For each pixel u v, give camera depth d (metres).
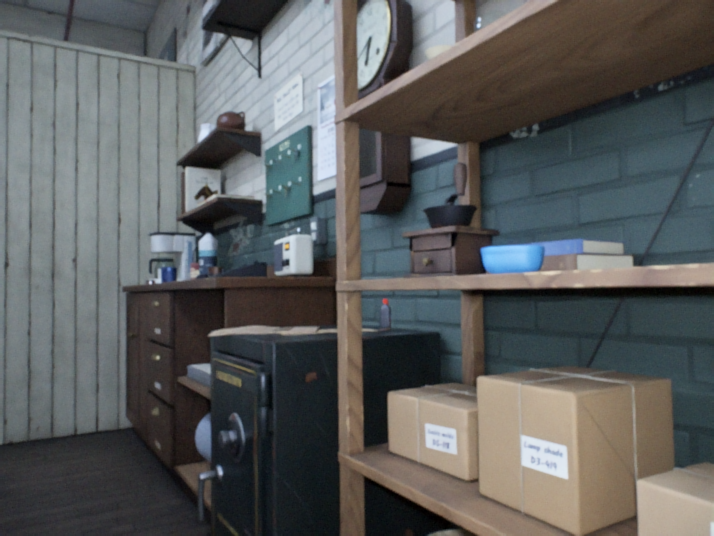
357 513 1.190
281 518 1.261
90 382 3.417
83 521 2.100
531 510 0.846
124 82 3.589
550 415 0.817
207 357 2.489
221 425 1.548
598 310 1.125
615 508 0.817
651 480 0.745
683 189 0.985
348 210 1.210
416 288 0.976
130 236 3.569
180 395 2.423
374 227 1.854
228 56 3.201
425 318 1.609
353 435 1.193
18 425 3.217
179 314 2.435
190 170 3.126
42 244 3.317
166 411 2.462
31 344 3.267
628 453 0.836
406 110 1.152
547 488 0.820
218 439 1.433
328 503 1.323
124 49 5.333
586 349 1.148
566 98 1.093
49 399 3.302
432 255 1.166
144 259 3.606
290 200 2.380
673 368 0.994
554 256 0.962
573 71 0.958
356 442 1.196
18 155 3.273
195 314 2.470
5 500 2.329
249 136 2.704
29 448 3.120
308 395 1.308
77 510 2.209
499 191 1.362
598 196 1.127
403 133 1.320
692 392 0.966
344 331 1.202
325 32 2.162
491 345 1.382
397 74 1.682
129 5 4.940
